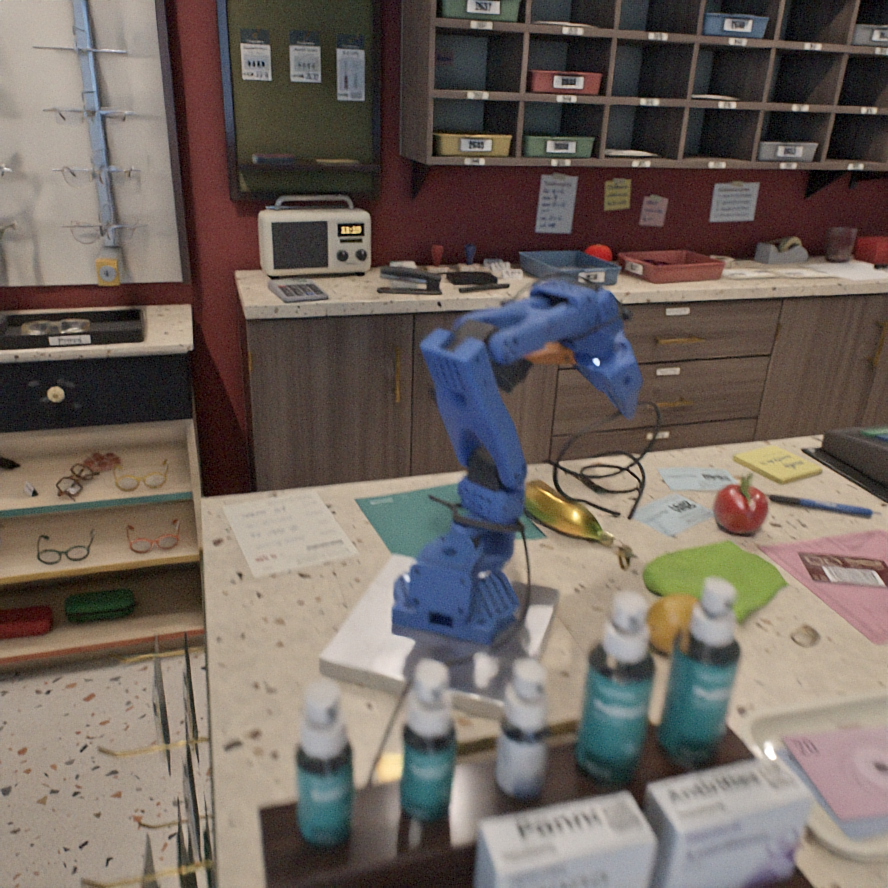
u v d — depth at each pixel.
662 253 2.144
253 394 1.736
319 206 1.887
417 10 1.698
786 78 2.109
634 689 0.427
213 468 2.137
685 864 0.418
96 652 1.977
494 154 1.775
